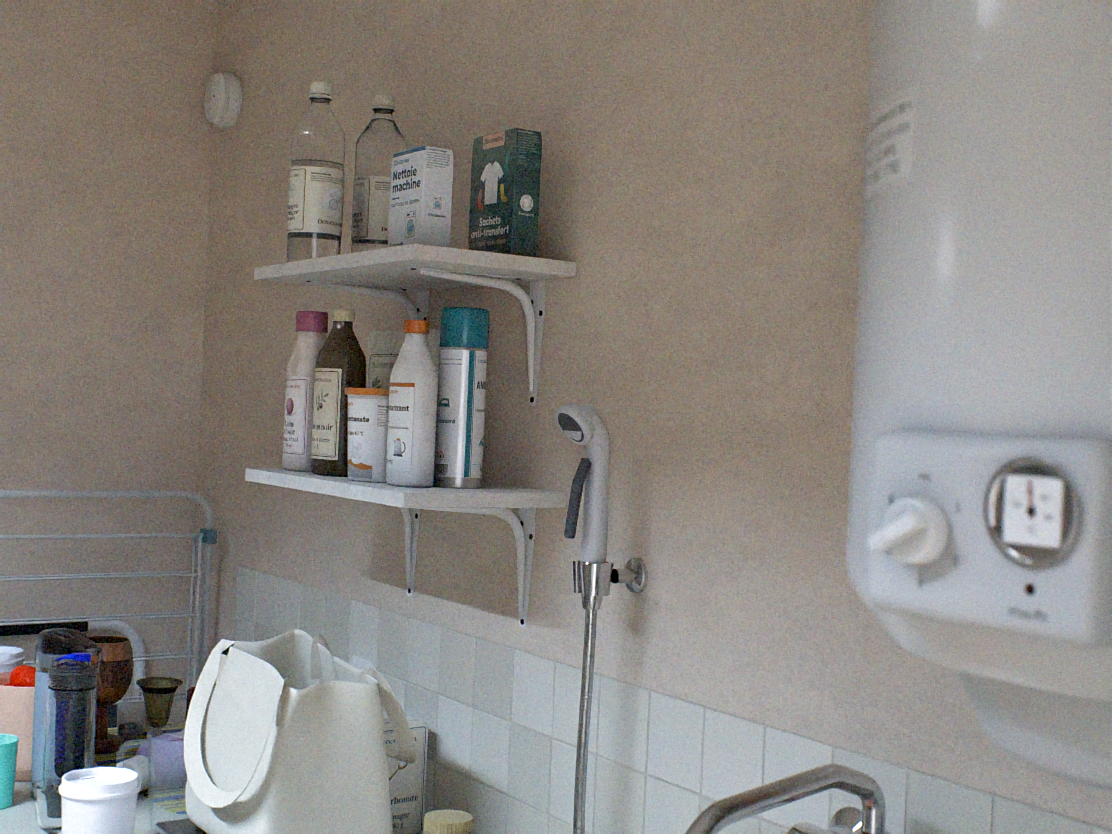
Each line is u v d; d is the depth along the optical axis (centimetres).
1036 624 69.0
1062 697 76.5
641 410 173.0
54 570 281.8
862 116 144.4
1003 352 72.6
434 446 183.5
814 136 150.0
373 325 233.0
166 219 292.5
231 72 289.6
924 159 78.3
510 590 195.9
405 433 182.0
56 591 282.2
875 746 140.0
